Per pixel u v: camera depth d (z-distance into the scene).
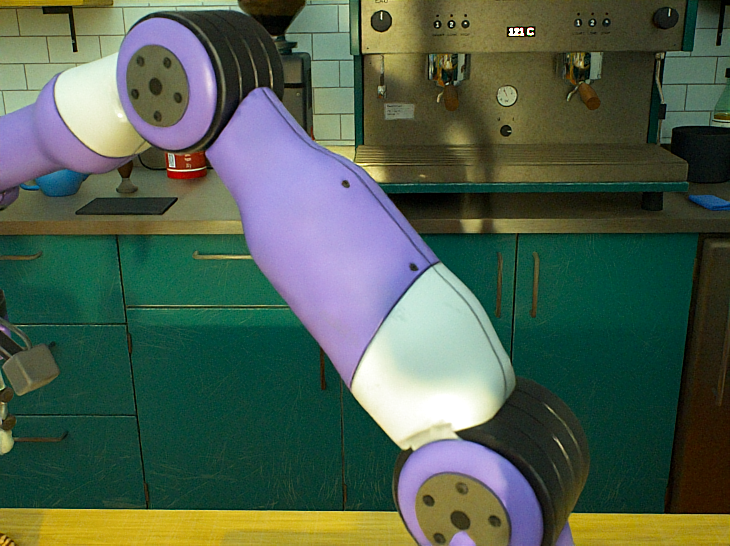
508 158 1.782
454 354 0.335
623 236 1.764
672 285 1.796
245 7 2.206
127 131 0.390
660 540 0.670
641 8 1.694
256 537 0.680
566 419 0.363
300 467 1.973
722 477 1.897
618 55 1.894
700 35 2.192
